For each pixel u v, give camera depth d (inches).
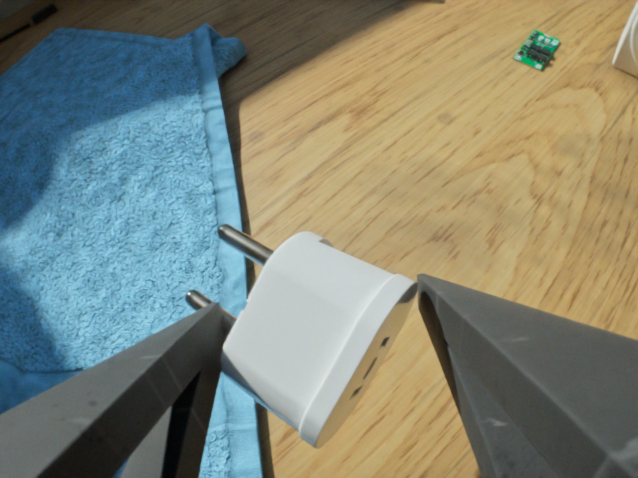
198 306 3.94
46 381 5.80
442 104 8.44
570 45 9.45
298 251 3.34
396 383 5.59
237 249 3.93
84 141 7.78
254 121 8.66
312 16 10.86
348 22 10.51
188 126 8.18
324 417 2.82
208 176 7.73
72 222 7.34
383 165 7.68
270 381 3.12
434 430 5.18
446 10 10.58
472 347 2.50
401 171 7.56
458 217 6.92
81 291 6.67
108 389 2.22
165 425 2.89
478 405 2.67
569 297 5.94
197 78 8.91
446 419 5.24
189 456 2.82
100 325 6.29
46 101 10.11
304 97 8.92
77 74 10.61
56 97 10.12
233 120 8.76
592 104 8.18
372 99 8.69
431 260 6.55
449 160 7.60
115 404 2.09
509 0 10.83
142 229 7.24
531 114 8.11
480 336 2.33
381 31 10.14
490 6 10.64
